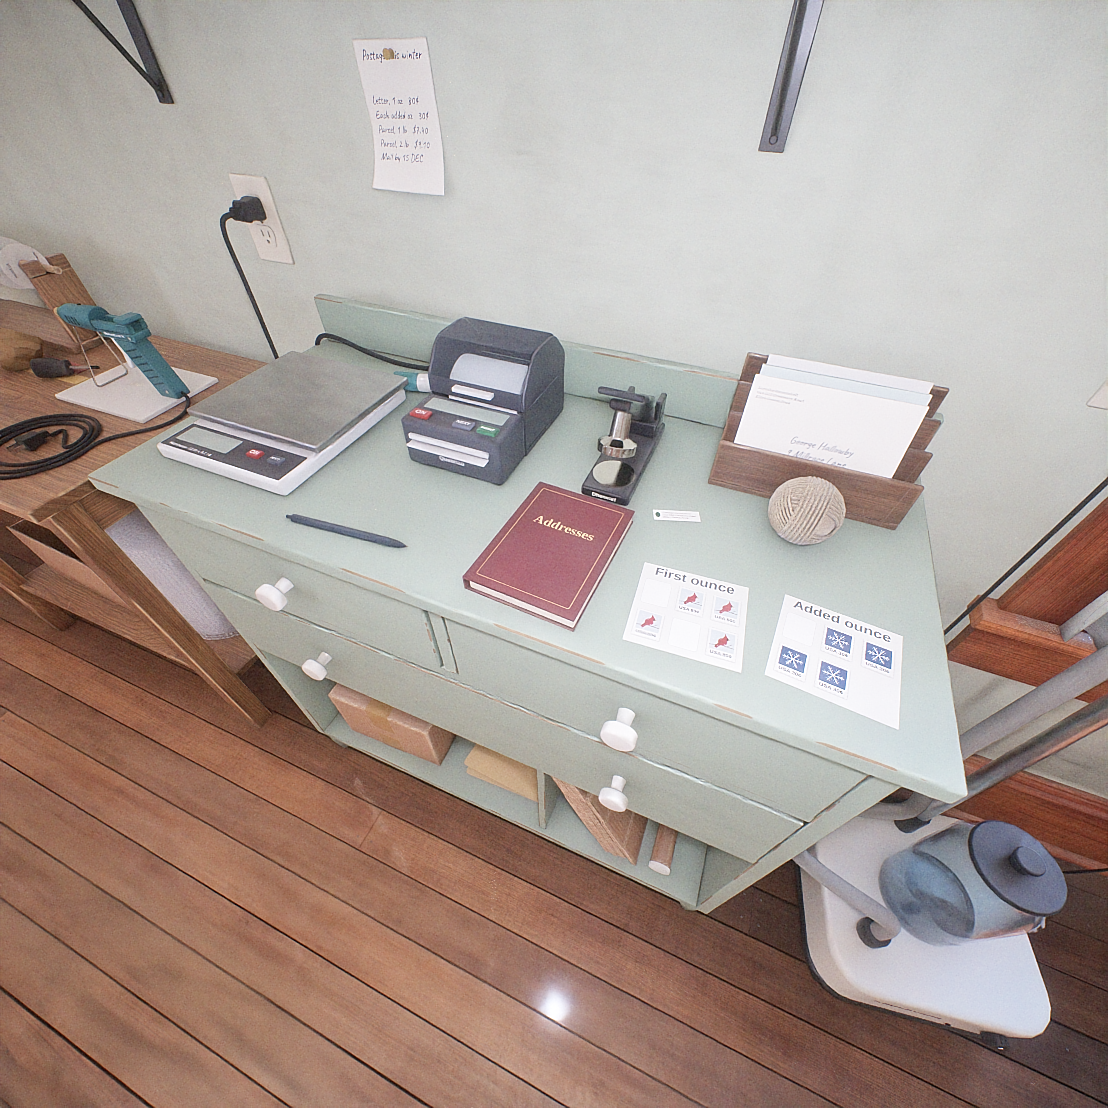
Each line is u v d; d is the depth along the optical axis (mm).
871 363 578
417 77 559
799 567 485
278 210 742
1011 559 671
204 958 893
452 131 583
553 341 572
